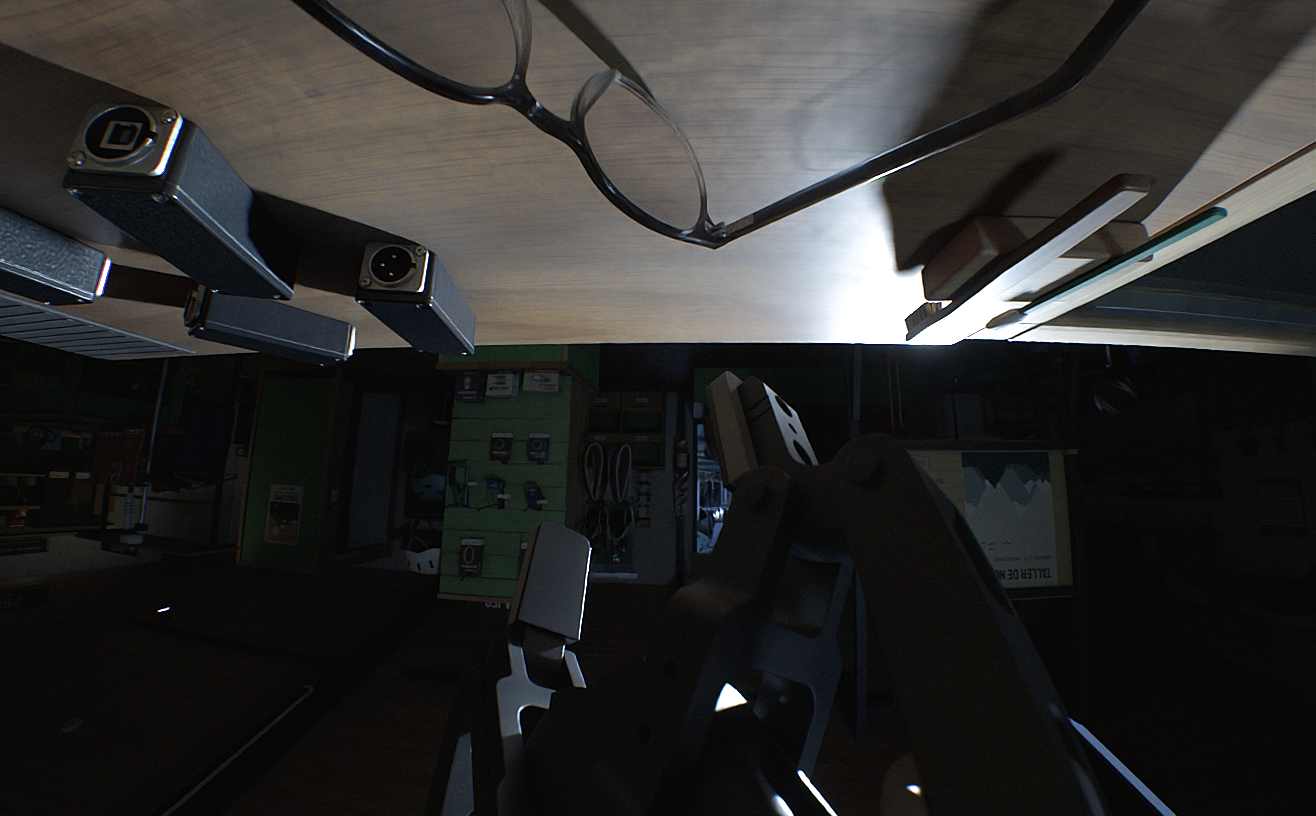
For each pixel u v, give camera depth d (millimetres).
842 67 105
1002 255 161
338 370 3876
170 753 1943
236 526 4776
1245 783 1602
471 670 116
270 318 252
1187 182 127
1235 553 2584
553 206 170
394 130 127
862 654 1466
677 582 4000
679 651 56
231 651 2947
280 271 175
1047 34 87
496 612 3809
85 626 2906
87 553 3203
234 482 4874
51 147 108
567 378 1811
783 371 3717
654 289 248
